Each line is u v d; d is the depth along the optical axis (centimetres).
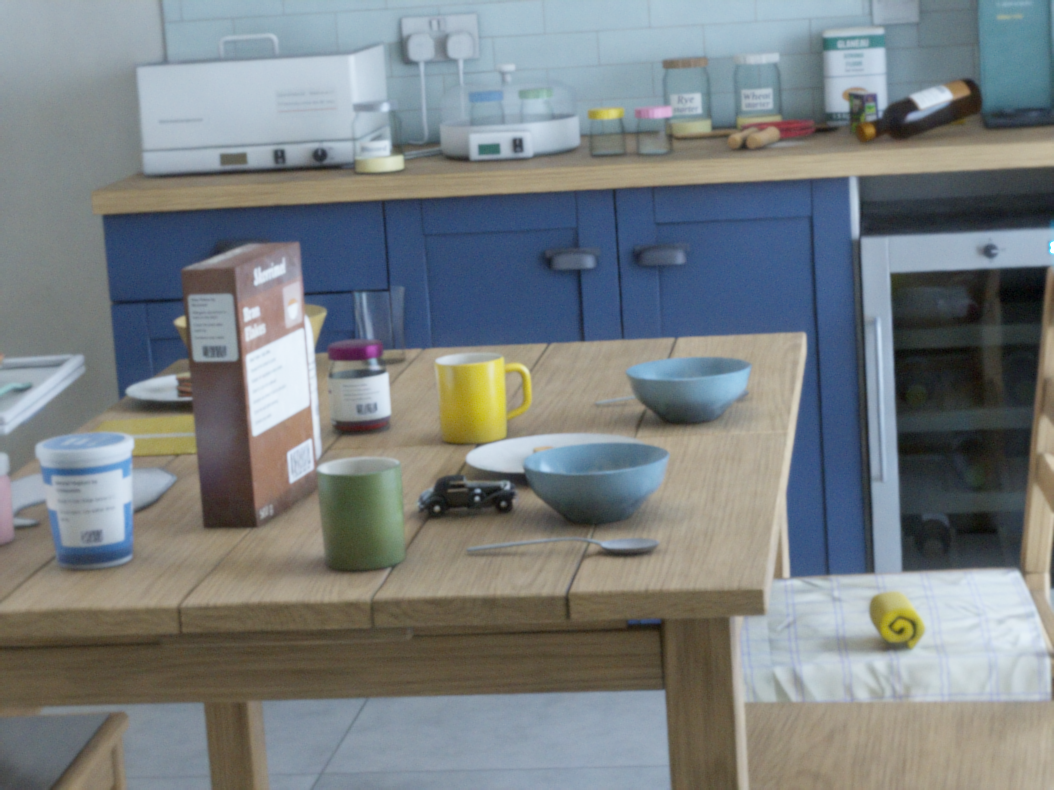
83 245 535.2
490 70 518.2
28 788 292.4
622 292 466.0
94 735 311.1
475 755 444.7
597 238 464.8
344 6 519.3
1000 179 511.0
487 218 466.5
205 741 461.9
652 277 464.8
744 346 370.9
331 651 259.6
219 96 483.0
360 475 256.3
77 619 251.7
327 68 479.7
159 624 250.8
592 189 463.4
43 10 527.5
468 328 471.0
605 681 256.8
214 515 280.6
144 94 484.6
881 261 457.9
